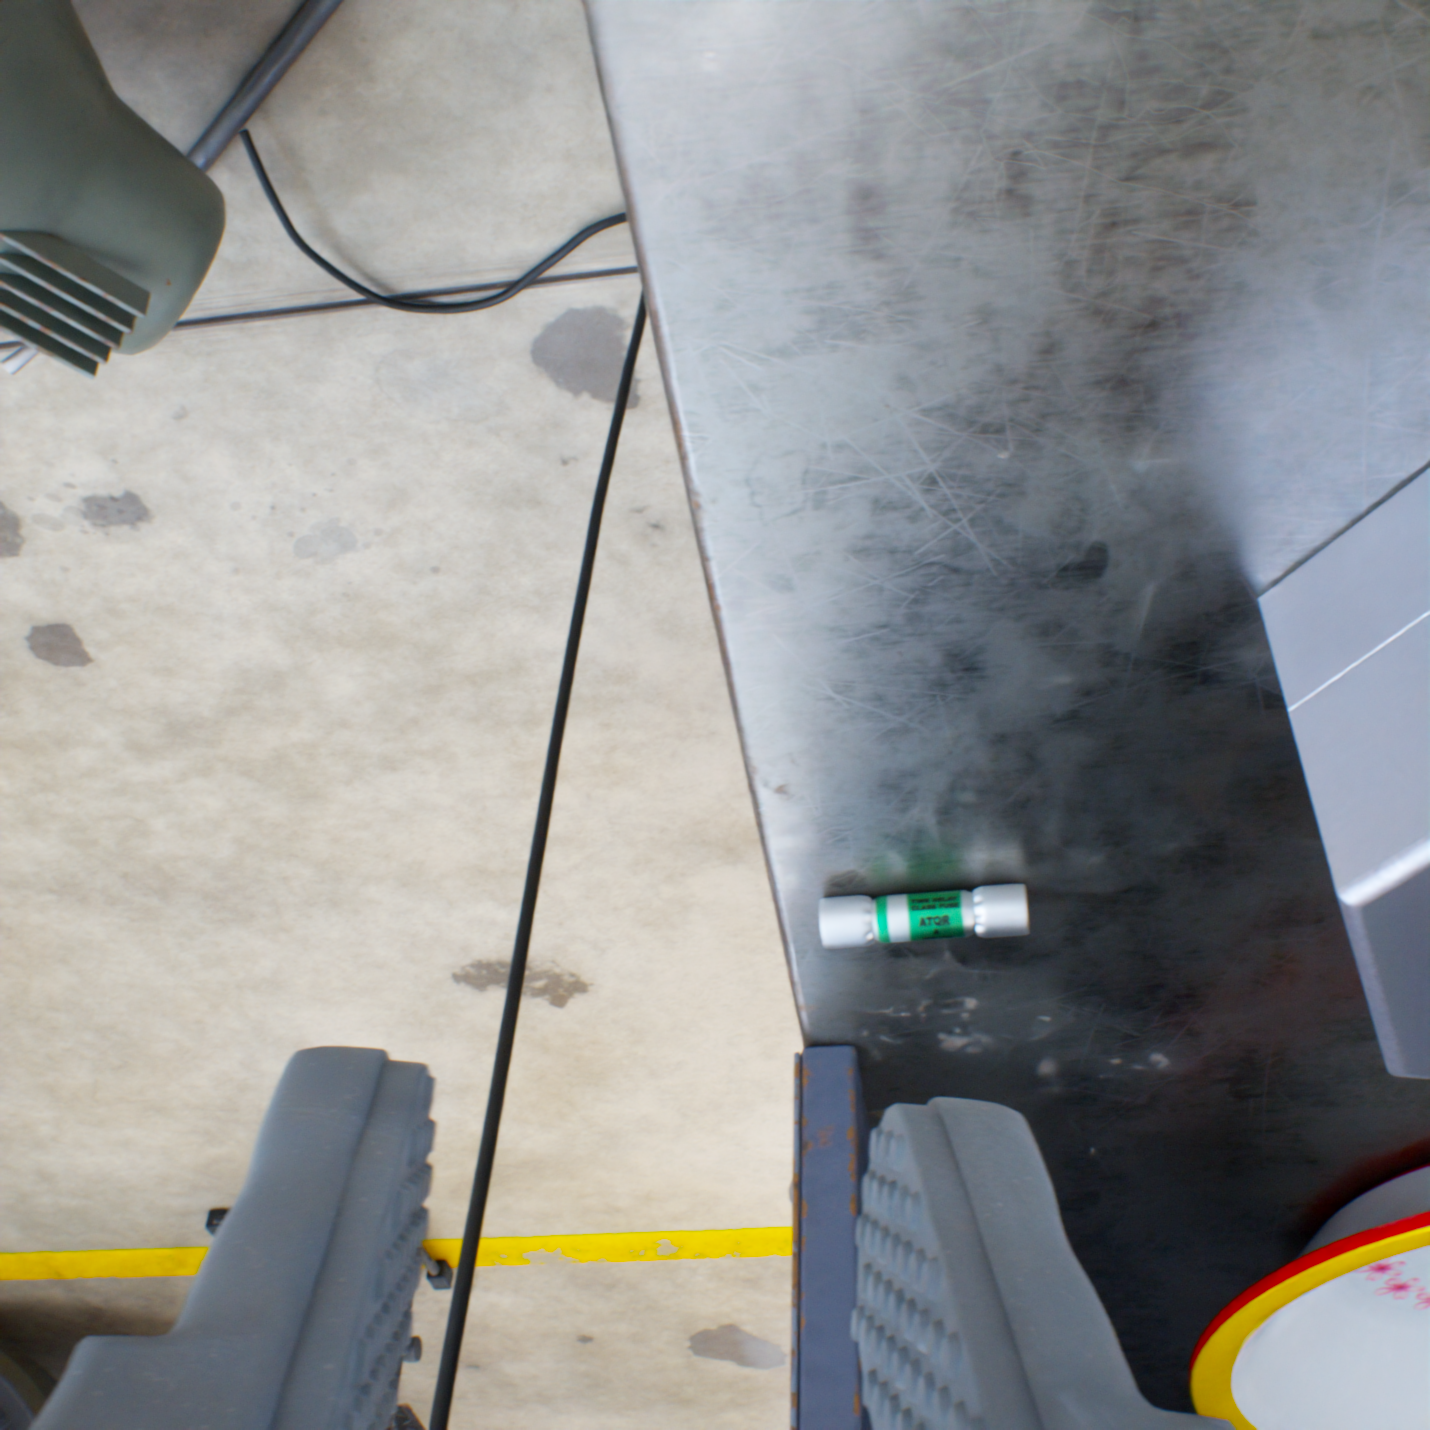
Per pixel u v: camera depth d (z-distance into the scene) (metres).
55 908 1.911
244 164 1.250
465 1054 2.090
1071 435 0.340
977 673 0.389
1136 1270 0.592
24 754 1.726
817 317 0.323
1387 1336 0.599
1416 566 0.332
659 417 1.398
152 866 1.849
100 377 1.391
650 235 0.312
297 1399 0.096
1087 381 0.331
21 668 1.637
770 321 0.324
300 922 1.910
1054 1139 0.532
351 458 1.441
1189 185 0.301
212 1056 2.117
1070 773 0.411
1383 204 0.302
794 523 0.359
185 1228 2.449
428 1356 2.730
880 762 0.411
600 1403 2.837
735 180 0.304
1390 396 0.331
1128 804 0.418
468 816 1.768
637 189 0.306
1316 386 0.330
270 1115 0.126
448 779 1.728
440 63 1.189
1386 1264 0.571
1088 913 0.450
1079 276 0.315
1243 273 0.313
